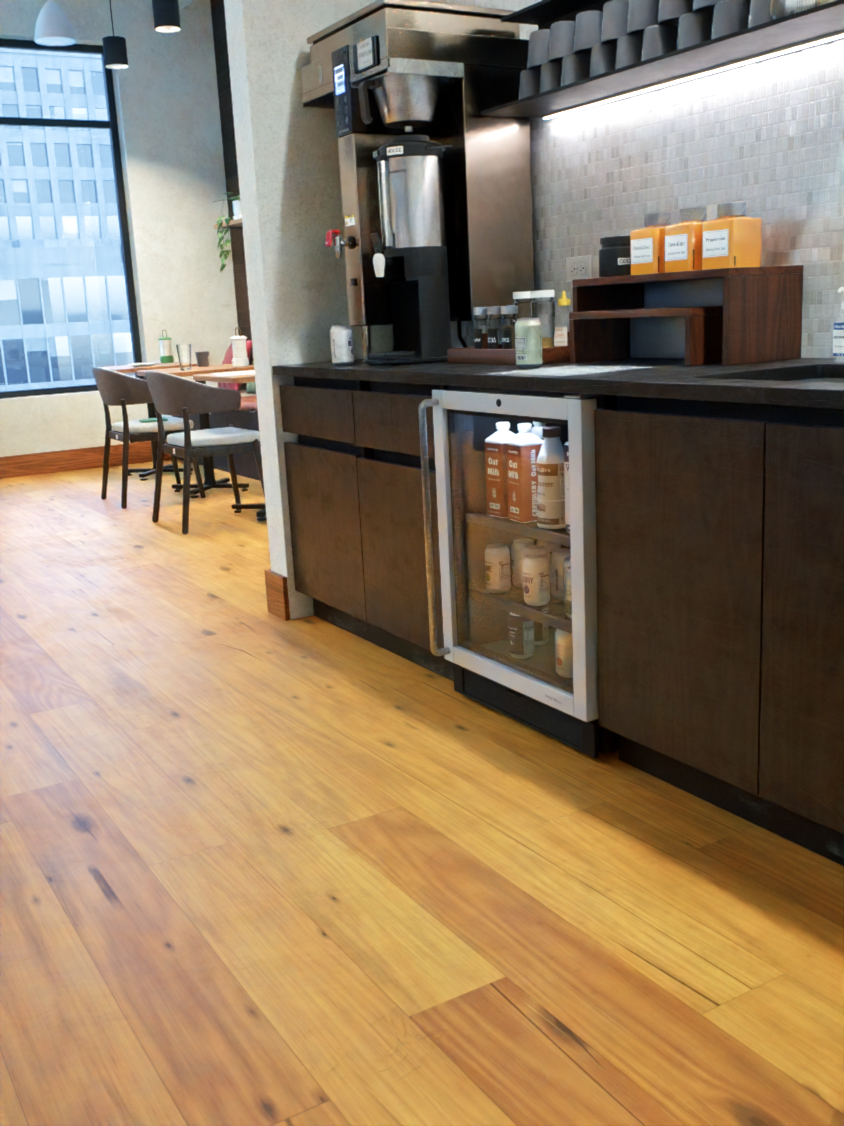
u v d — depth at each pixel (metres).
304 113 3.584
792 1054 1.542
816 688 1.941
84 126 7.919
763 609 2.017
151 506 6.387
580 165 3.219
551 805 2.341
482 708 2.924
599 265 2.908
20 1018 1.712
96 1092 1.539
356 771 2.566
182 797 2.474
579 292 2.918
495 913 1.938
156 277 8.235
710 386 2.015
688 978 1.726
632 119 3.011
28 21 7.508
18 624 3.991
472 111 3.236
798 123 2.559
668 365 2.618
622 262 2.852
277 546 3.860
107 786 2.554
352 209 3.362
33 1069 1.593
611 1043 1.585
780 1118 1.425
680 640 2.219
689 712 2.229
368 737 2.766
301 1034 1.640
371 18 3.152
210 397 5.449
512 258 3.391
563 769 2.518
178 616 3.987
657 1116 1.439
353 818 2.329
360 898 2.010
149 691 3.195
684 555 2.171
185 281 8.351
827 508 1.860
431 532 2.874
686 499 2.142
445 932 1.887
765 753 2.069
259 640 3.641
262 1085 1.535
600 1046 1.579
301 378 3.666
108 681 3.303
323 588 3.646
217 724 2.908
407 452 3.034
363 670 3.283
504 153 3.315
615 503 2.323
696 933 1.846
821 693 1.933
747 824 2.213
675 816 2.263
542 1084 1.509
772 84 2.603
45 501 6.771
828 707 1.924
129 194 8.048
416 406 2.954
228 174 8.313
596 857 2.114
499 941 1.852
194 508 6.244
